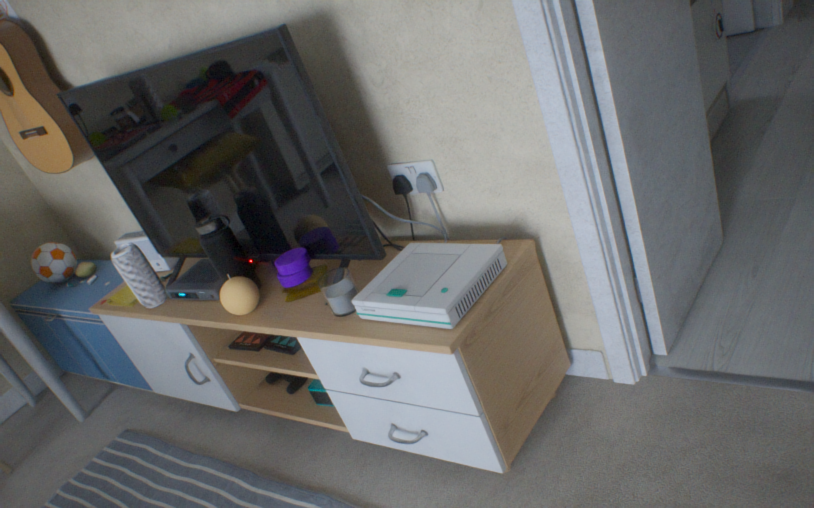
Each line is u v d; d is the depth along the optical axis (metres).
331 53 1.672
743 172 2.456
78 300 2.609
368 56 1.619
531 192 1.613
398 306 1.501
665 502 1.490
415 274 1.581
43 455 2.612
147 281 2.080
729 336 1.824
